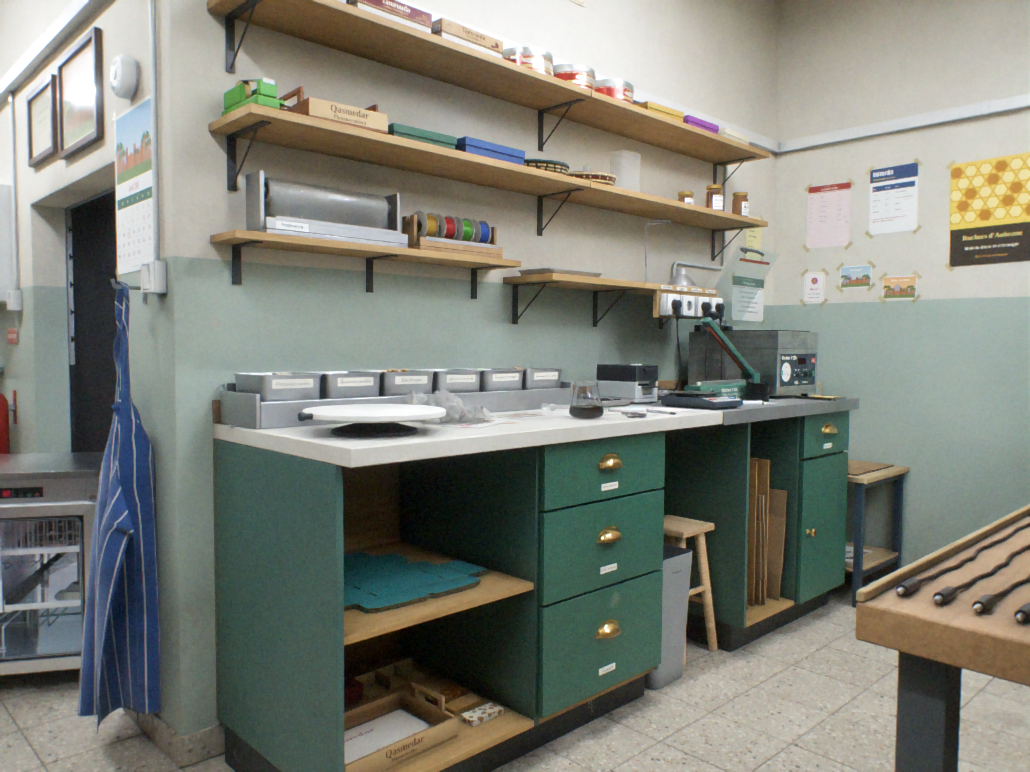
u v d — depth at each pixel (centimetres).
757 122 382.5
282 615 177.4
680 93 337.3
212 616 204.5
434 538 230.5
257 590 186.1
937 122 338.3
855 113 366.6
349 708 208.3
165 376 199.9
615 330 314.0
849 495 374.6
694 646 284.1
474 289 260.9
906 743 68.4
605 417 225.2
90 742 212.8
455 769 191.2
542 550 199.9
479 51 227.4
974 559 83.2
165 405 200.5
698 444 285.2
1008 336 324.6
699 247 352.6
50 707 233.2
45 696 240.4
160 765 201.6
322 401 199.0
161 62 195.0
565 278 256.9
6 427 315.7
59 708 232.6
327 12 197.0
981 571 78.7
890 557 348.7
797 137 387.5
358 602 180.7
